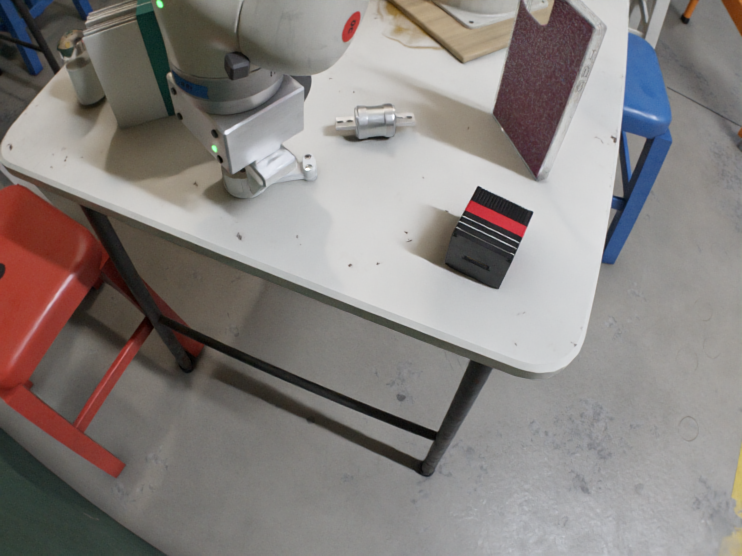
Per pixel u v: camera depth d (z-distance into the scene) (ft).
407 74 1.659
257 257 1.356
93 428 3.444
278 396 3.593
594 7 1.911
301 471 3.369
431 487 3.325
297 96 1.130
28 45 4.171
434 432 2.661
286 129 1.194
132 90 1.443
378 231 1.391
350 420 3.526
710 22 5.844
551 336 1.265
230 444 3.438
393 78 1.649
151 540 3.114
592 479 3.316
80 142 1.546
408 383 3.641
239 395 3.591
